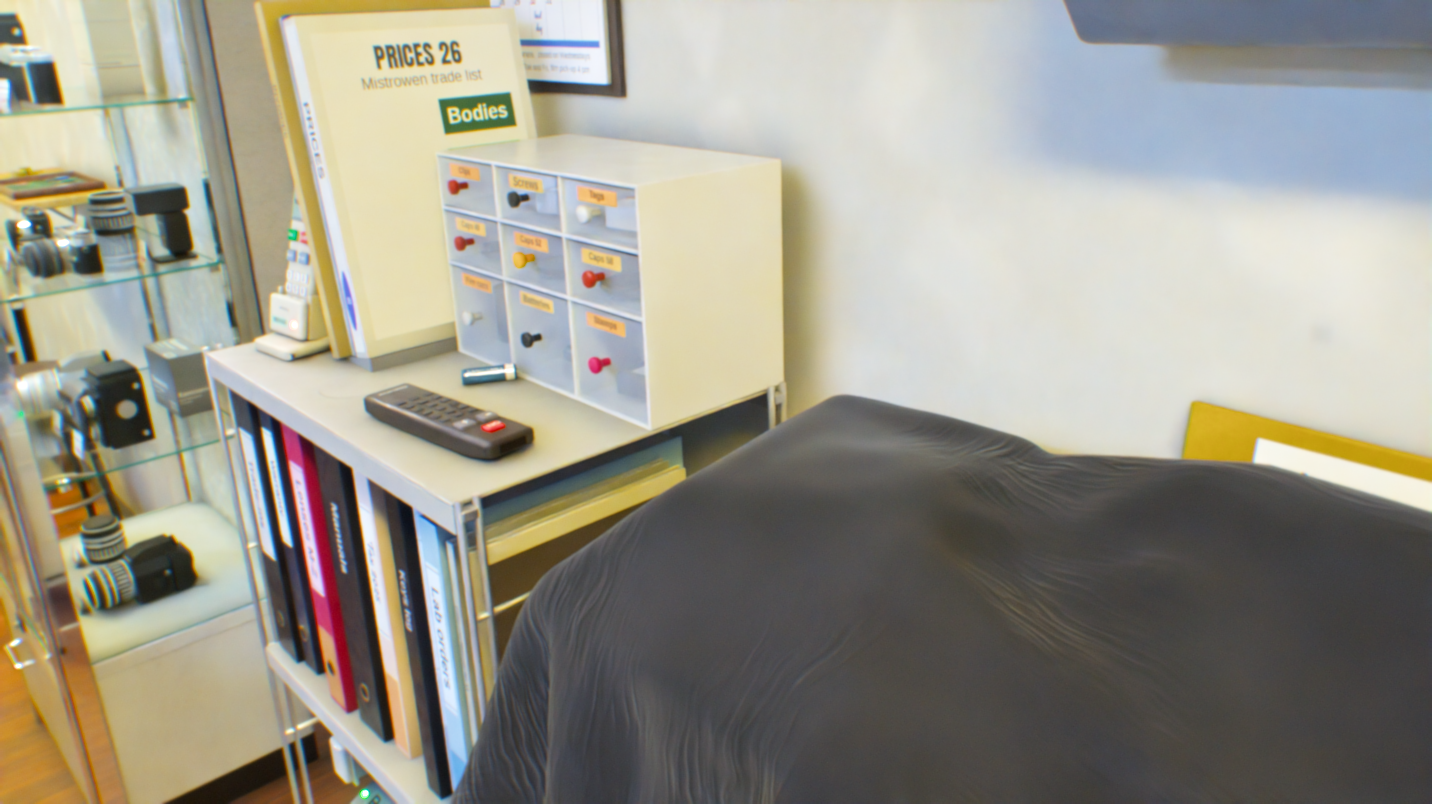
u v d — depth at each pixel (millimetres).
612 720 632
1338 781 500
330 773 2222
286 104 980
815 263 911
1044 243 746
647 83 1012
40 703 2224
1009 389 798
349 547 966
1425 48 556
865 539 588
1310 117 604
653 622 615
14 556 2281
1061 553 612
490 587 766
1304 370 640
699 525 636
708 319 865
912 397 869
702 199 831
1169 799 503
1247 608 563
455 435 811
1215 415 677
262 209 1920
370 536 936
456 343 1059
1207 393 687
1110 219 706
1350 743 508
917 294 839
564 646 653
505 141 1083
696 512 642
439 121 1035
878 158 834
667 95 996
